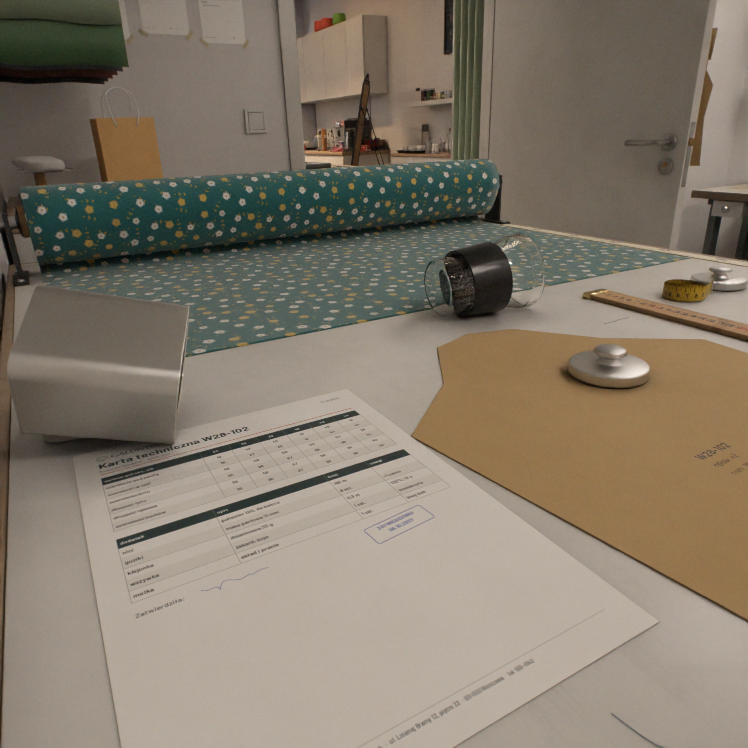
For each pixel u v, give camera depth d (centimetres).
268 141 217.5
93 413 36.9
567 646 24.1
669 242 202.2
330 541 30.8
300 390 49.3
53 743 21.0
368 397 47.6
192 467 38.1
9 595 27.9
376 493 34.8
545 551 29.6
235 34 200.5
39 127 182.0
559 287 78.3
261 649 24.4
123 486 36.3
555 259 94.5
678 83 187.5
